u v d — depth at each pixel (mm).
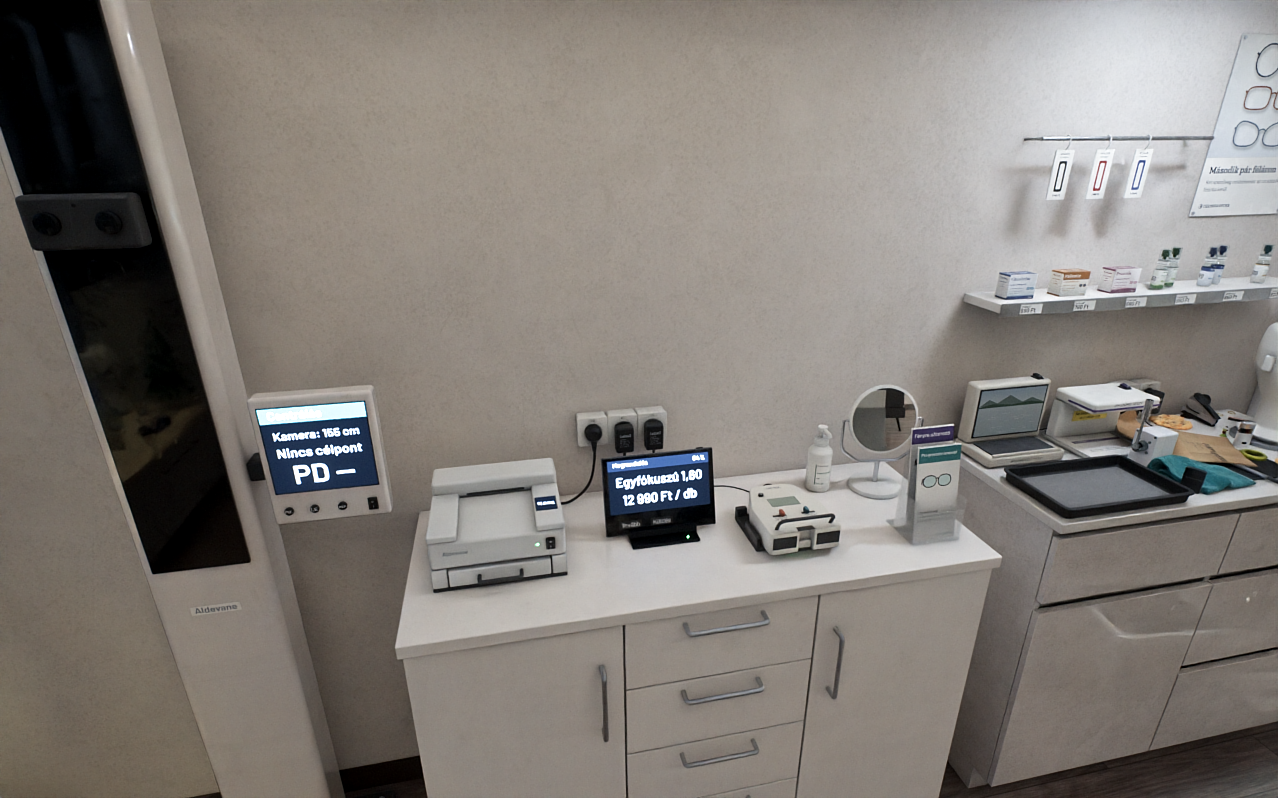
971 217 1577
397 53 1204
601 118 1319
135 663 1532
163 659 1543
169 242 1053
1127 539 1468
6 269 1196
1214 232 1748
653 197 1398
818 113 1409
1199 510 1462
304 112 1207
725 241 1468
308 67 1183
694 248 1458
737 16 1305
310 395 1173
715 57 1324
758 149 1409
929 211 1548
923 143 1484
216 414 1166
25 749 1551
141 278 1056
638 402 1566
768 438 1682
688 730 1369
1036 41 1454
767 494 1478
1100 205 1642
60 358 1267
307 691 1459
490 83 1254
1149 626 1600
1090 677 1623
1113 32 1485
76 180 991
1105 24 1474
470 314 1405
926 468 1375
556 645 1215
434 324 1396
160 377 1116
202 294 1111
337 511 1260
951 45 1417
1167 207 1687
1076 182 1604
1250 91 1611
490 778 1299
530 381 1489
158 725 1604
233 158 1209
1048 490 1513
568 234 1388
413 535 1566
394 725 1758
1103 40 1487
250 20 1140
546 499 1346
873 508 1546
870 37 1375
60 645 1477
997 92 1478
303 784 1503
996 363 1750
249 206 1243
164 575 1253
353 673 1670
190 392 1135
